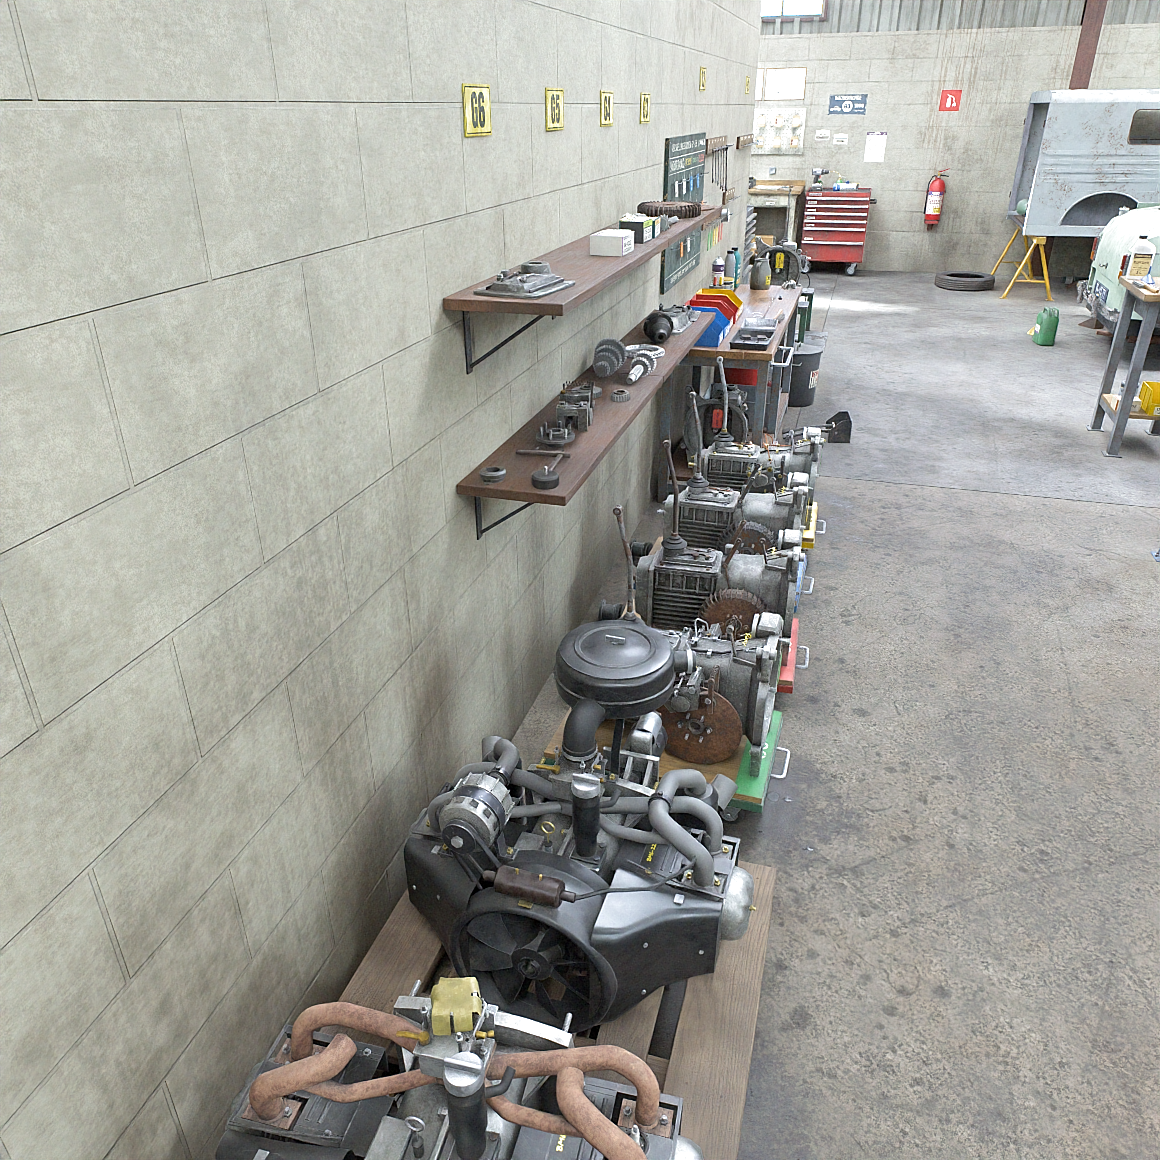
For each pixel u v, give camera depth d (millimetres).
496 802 1662
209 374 1244
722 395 4516
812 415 5623
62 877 1106
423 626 2030
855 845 2352
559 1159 1265
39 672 1034
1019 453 4979
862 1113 1727
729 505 3260
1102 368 6559
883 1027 1887
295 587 1515
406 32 1630
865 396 5980
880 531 4084
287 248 1376
